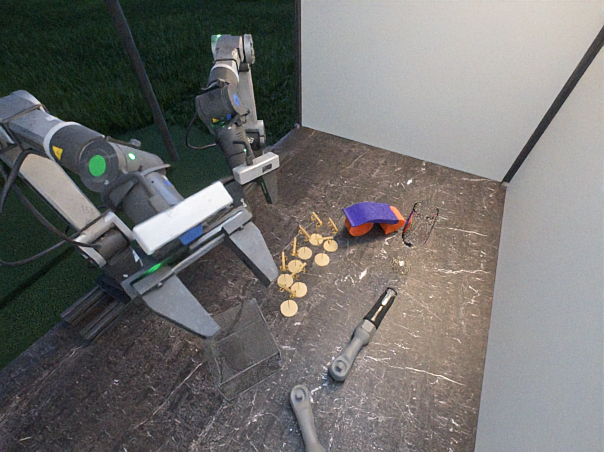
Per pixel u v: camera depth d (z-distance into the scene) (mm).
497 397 485
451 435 502
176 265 288
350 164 1083
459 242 810
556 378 366
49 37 4998
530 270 558
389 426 512
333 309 671
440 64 871
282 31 5554
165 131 2206
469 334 627
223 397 546
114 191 302
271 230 849
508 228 785
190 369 582
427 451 487
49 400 545
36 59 4386
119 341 623
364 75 1011
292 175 1038
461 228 847
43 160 480
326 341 619
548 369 388
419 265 756
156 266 279
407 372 574
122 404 540
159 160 360
